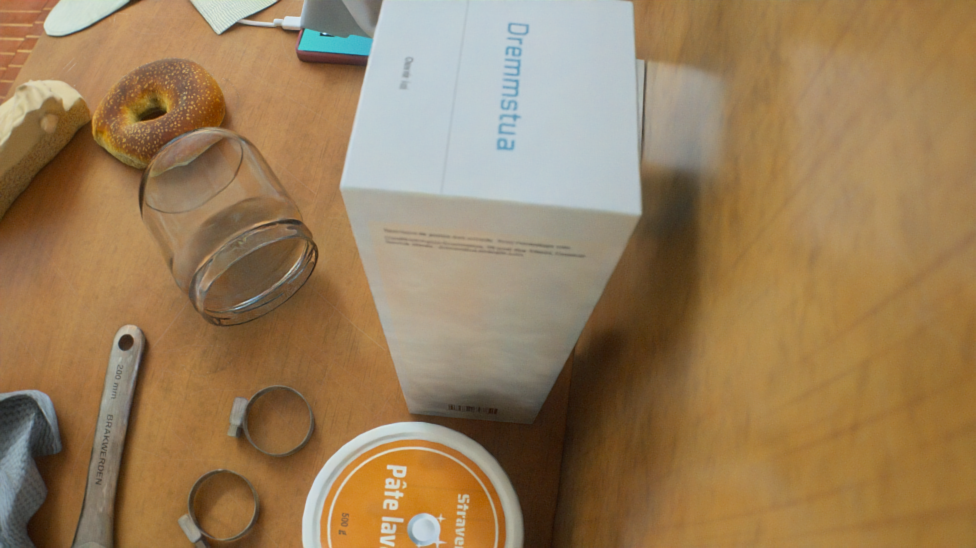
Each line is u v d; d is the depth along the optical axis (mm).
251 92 492
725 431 138
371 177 165
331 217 452
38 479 348
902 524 69
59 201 445
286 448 387
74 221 439
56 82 453
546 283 206
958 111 70
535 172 168
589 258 188
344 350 415
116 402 380
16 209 440
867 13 96
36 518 352
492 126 173
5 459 355
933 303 72
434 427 321
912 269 78
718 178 173
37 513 354
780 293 121
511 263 195
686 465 160
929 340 72
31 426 355
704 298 170
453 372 305
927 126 77
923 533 64
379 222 178
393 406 402
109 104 454
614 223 169
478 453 317
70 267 424
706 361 160
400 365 303
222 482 375
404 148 169
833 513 86
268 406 397
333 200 457
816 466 95
